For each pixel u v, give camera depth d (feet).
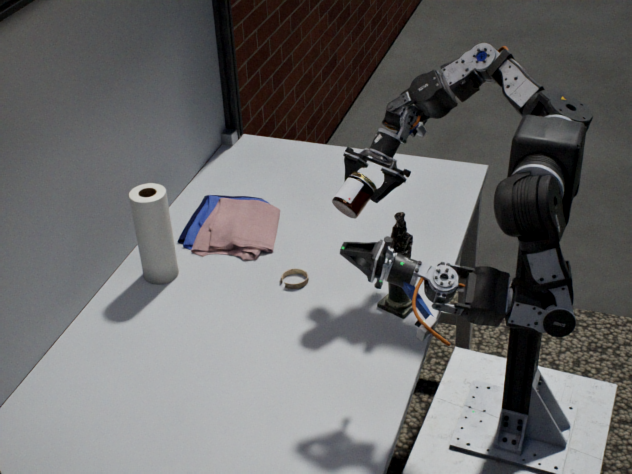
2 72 5.495
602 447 6.620
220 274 7.100
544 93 5.837
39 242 6.134
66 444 5.688
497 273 5.390
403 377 6.075
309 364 6.213
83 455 5.608
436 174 8.232
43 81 5.907
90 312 6.767
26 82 5.736
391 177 6.311
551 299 5.375
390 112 6.415
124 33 6.792
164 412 5.887
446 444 6.698
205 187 8.190
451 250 7.253
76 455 5.610
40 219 6.105
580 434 6.731
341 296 6.817
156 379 6.145
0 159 5.600
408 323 6.532
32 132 5.875
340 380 6.073
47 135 6.039
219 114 8.694
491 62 6.091
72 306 6.658
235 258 7.269
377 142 6.398
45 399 6.025
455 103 6.393
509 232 5.100
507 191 5.043
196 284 7.004
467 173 8.227
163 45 7.407
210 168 8.469
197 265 7.209
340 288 6.898
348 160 6.545
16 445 5.697
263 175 8.329
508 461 6.515
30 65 5.750
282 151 8.687
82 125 6.428
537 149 5.296
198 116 8.249
